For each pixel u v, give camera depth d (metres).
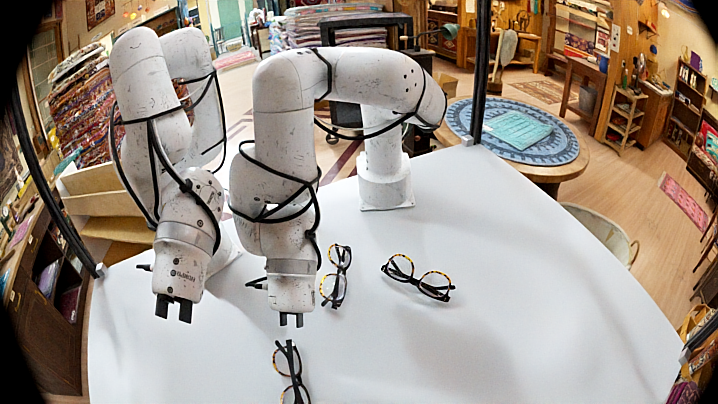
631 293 0.441
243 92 4.061
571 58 2.399
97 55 1.601
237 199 0.376
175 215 0.276
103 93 1.743
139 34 0.213
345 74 0.350
